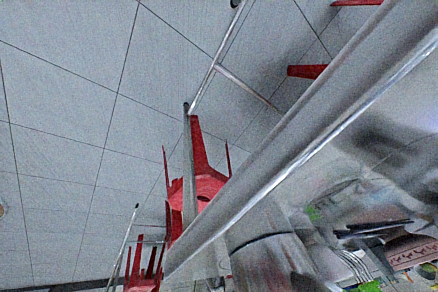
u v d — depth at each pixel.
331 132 0.071
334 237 0.235
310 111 0.083
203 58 0.663
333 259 0.180
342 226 0.198
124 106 0.720
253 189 0.101
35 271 1.588
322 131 0.073
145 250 1.861
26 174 0.839
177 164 1.041
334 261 0.178
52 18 0.495
